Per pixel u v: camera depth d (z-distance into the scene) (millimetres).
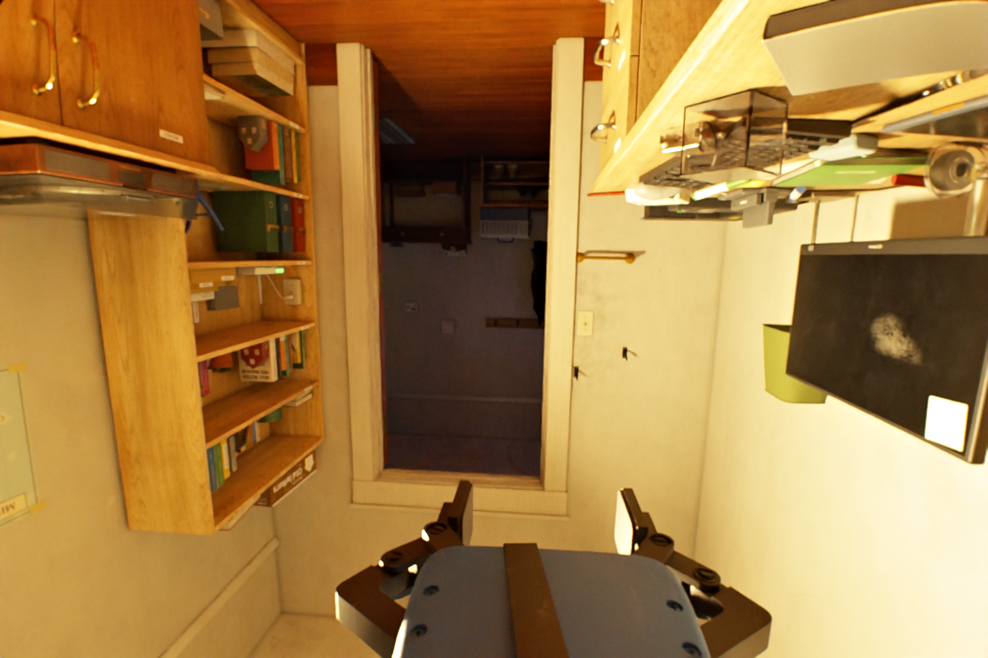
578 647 134
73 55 911
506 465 4539
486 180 4607
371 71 2129
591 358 2211
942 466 914
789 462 1484
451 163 4709
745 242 1855
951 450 639
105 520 1512
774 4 309
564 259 2122
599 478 2312
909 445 1001
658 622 147
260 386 2208
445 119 3194
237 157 2060
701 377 2182
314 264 2224
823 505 1298
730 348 1977
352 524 2475
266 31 1768
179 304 1422
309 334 2280
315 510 2479
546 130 3433
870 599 1100
